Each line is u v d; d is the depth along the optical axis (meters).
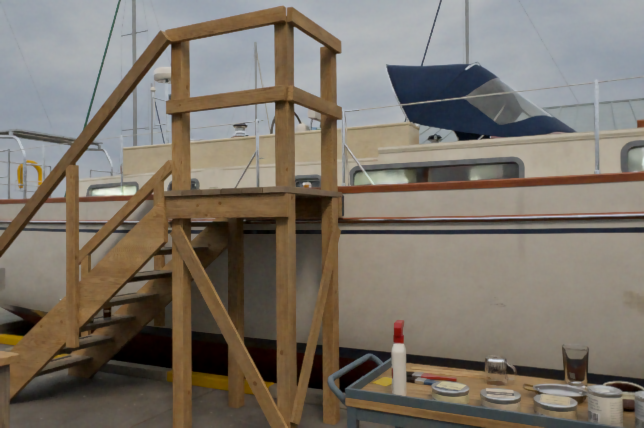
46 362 4.078
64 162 3.938
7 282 6.311
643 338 3.221
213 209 3.431
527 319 3.481
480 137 6.912
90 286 3.875
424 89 4.919
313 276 4.121
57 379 4.960
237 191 3.328
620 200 3.207
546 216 3.351
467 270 3.603
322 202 3.820
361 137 4.851
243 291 4.203
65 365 4.694
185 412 3.601
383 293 3.882
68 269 3.916
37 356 4.113
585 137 3.927
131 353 5.611
